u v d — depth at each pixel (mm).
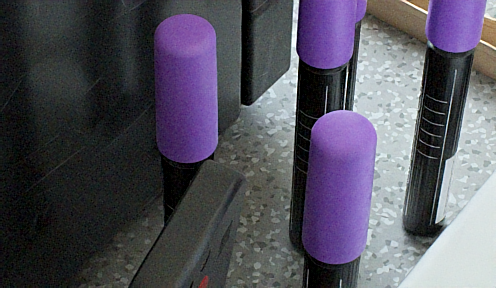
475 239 275
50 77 417
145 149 487
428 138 481
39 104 419
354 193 370
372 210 528
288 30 539
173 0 456
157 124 411
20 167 426
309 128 465
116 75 448
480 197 283
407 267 510
